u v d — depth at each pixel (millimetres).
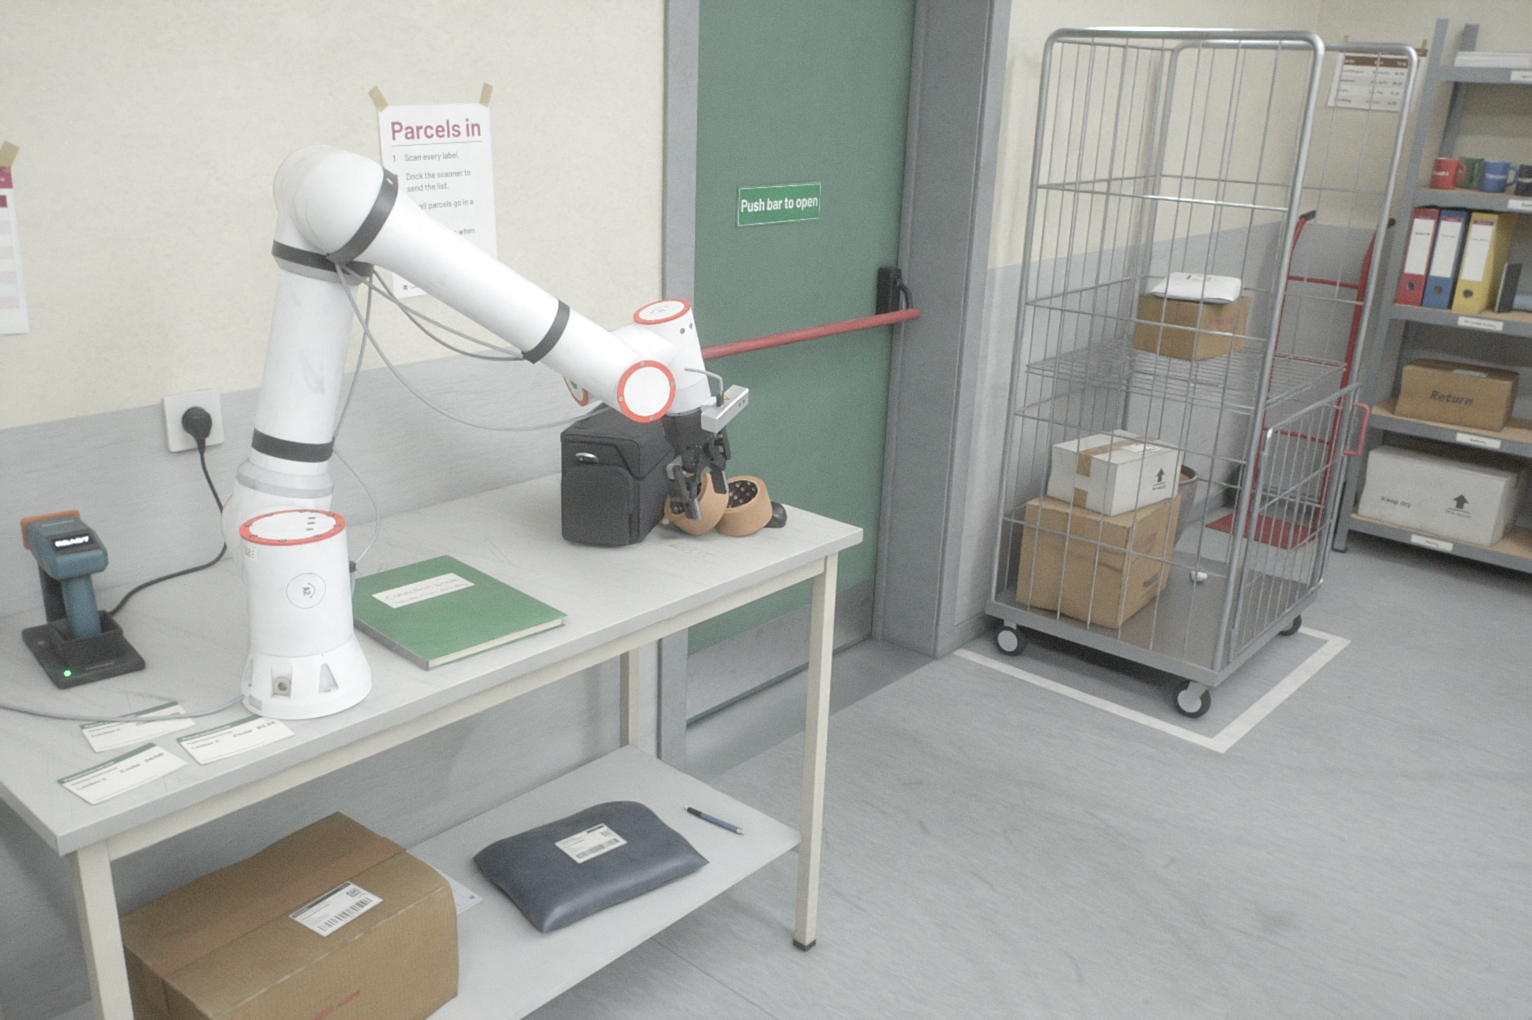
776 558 2040
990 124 3220
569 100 2250
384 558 1982
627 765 2593
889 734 3262
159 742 1436
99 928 1352
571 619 1790
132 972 1709
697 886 2219
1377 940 2541
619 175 2377
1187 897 2654
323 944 1721
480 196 2158
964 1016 2296
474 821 2384
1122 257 3969
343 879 1856
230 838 2104
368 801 2297
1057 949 2481
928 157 3319
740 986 2350
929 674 3595
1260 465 3102
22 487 1729
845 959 2431
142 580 1868
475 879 2216
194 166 1796
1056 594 3597
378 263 1434
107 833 1300
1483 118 4387
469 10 2059
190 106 1772
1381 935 2557
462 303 1480
